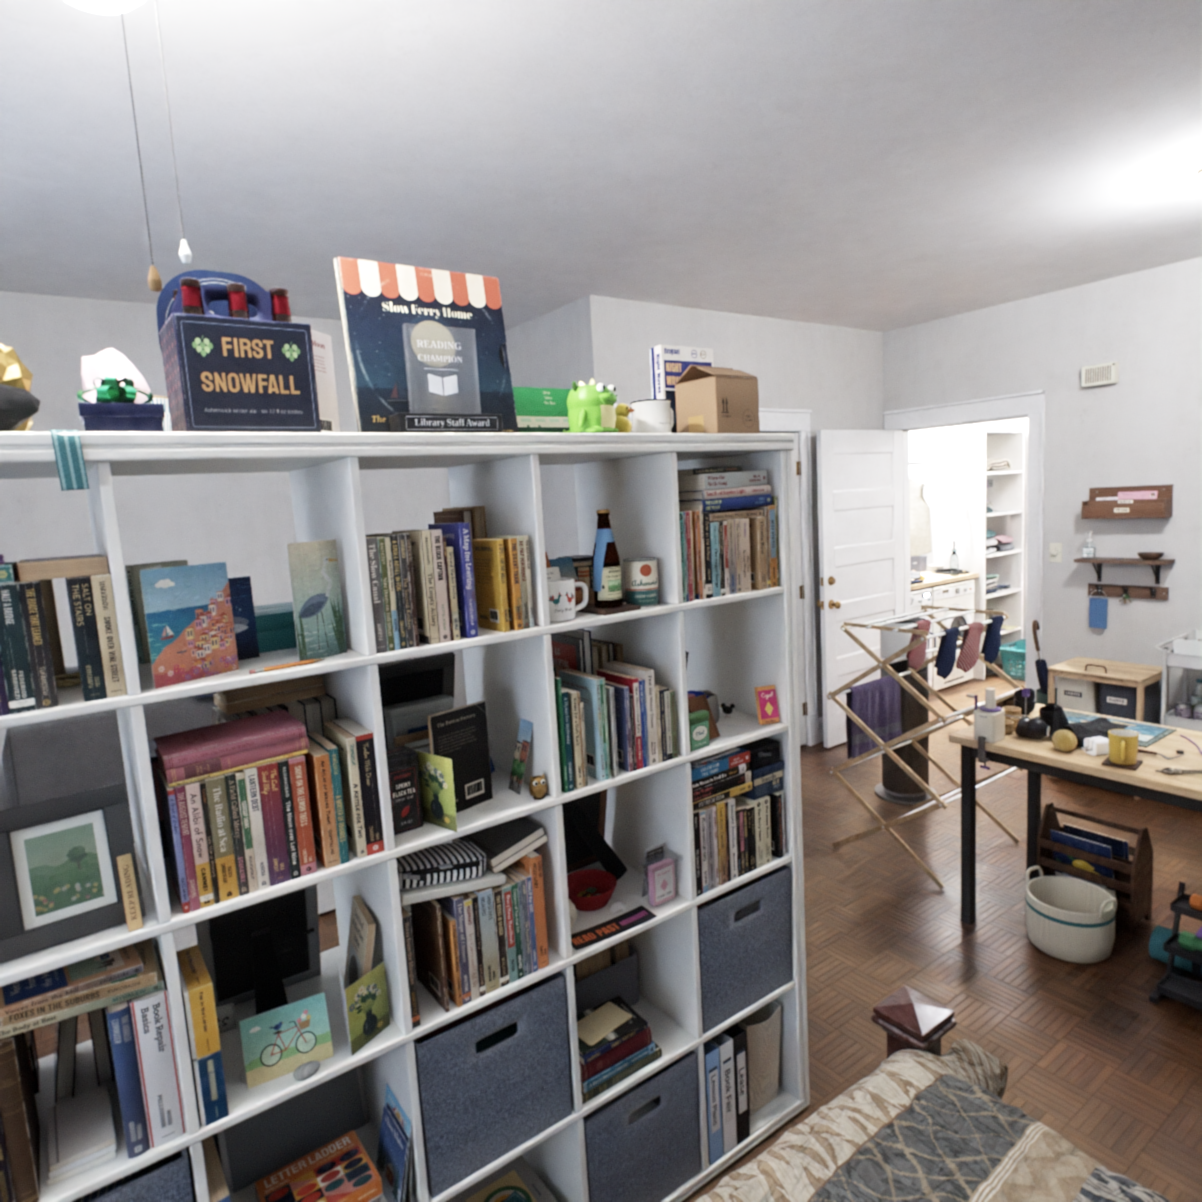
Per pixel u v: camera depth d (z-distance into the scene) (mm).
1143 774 2409
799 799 2009
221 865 1213
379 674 1623
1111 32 1818
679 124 2146
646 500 1770
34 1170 1099
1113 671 4066
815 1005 2542
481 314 1503
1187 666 3743
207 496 3775
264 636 1416
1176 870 3256
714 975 1878
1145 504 4064
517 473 1533
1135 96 2138
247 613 1358
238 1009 1511
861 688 3654
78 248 2824
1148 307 4034
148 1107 1179
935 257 3575
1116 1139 1967
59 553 3445
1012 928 2909
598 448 1560
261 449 1192
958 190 2760
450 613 1412
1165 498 3995
